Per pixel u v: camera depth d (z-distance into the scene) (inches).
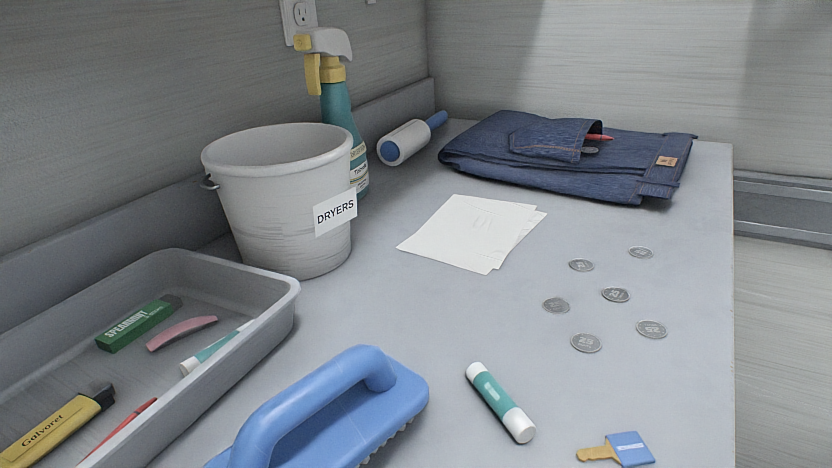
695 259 20.53
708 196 25.73
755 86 31.71
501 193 27.35
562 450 12.86
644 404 14.04
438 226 24.03
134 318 17.83
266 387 15.34
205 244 23.70
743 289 37.27
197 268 19.28
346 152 19.49
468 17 38.44
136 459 12.49
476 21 38.28
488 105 40.67
